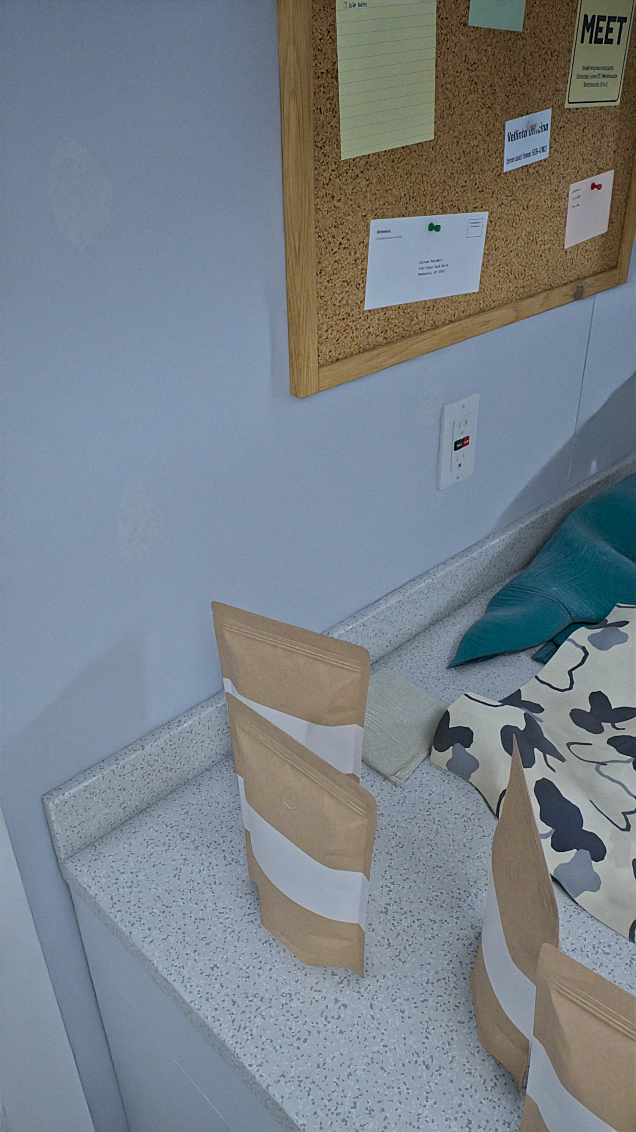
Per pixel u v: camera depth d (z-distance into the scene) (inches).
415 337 37.51
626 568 47.07
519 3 34.62
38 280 25.64
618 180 44.40
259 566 37.00
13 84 23.17
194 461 32.36
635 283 50.54
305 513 37.80
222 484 33.77
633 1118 20.33
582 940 31.00
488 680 43.35
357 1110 26.26
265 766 28.50
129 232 27.10
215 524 34.30
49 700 31.77
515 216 39.57
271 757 28.31
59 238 25.61
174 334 29.66
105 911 32.49
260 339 32.39
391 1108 26.29
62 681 31.86
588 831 33.30
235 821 35.90
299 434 35.72
